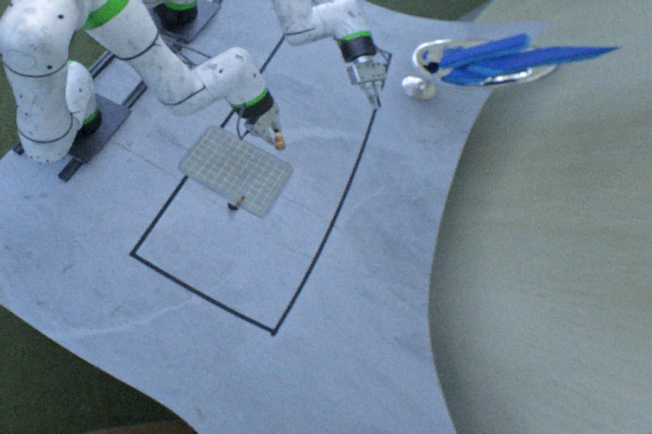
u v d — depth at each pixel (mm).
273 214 1015
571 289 865
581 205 946
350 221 994
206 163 1094
